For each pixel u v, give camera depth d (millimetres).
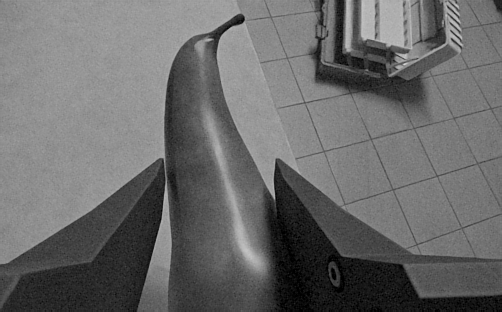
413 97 1419
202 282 105
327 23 1354
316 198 98
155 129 223
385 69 1446
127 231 88
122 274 87
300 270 102
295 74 1355
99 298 75
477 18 1651
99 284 74
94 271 72
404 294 53
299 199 98
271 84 1320
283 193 112
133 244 93
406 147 1330
